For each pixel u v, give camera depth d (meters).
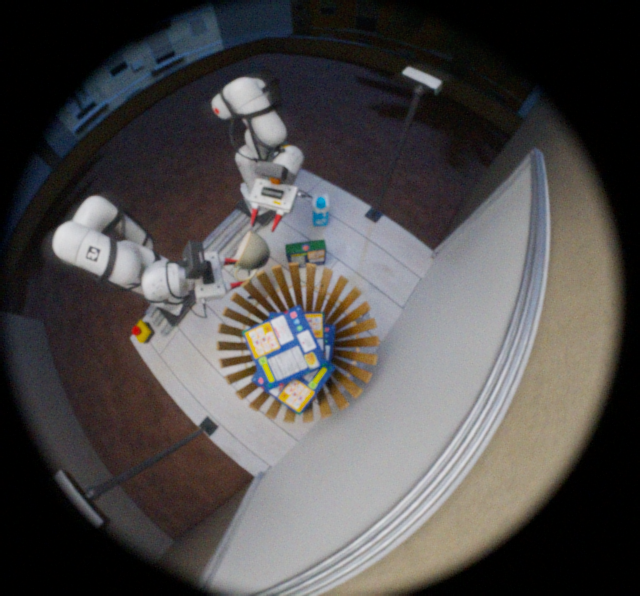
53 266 1.865
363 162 1.993
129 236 0.427
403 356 0.419
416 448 0.175
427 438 0.173
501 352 0.138
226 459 1.281
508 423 0.201
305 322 0.400
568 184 0.257
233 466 1.265
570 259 0.219
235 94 0.309
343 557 0.088
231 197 1.901
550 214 0.326
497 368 0.133
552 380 0.167
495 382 0.124
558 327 0.202
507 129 2.377
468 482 0.183
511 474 0.133
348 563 0.082
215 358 0.686
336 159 2.008
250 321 0.547
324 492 0.236
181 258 1.739
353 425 0.371
